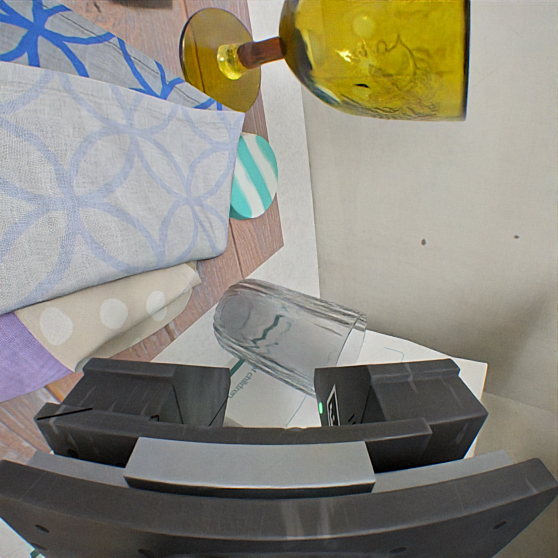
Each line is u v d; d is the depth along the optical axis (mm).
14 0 62
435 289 281
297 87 235
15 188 70
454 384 61
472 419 52
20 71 69
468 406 54
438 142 206
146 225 111
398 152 230
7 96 66
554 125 147
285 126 235
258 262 245
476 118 179
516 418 267
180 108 137
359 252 312
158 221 117
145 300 117
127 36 107
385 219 273
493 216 210
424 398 58
